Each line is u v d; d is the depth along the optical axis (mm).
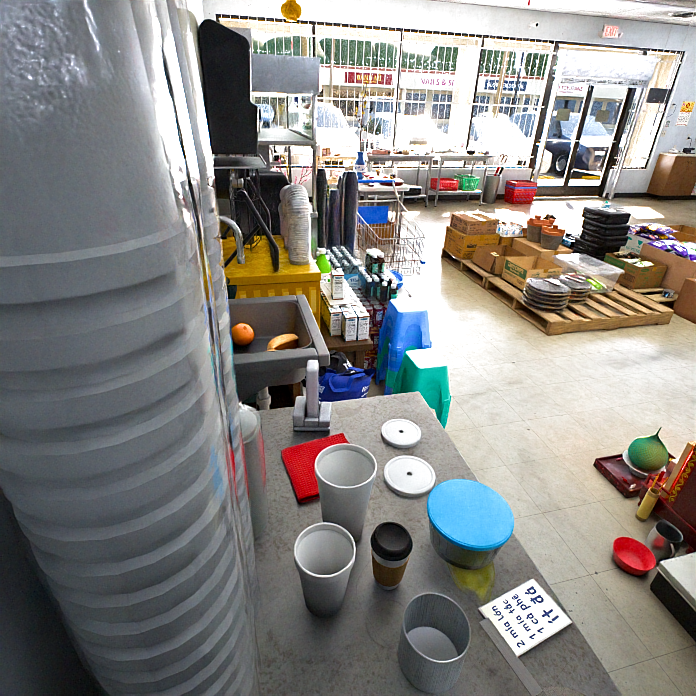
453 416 2575
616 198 9289
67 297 145
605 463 2220
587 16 7507
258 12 6396
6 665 258
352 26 6808
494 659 636
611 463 2222
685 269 3999
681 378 3029
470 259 4822
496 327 3637
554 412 2641
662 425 2564
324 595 638
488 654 642
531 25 7274
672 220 7546
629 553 1805
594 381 2959
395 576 693
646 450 2063
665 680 1408
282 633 658
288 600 702
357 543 797
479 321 3728
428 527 832
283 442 1025
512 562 773
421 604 640
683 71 8394
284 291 1965
